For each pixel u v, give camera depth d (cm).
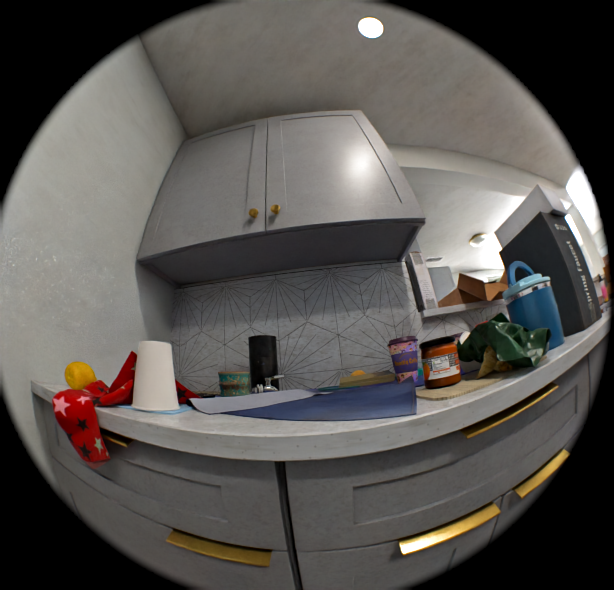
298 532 16.1
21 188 18.6
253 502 18.1
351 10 37.5
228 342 91.7
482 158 122.4
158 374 29.2
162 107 76.7
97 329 52.3
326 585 11.4
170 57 53.2
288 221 70.1
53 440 20.5
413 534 13.9
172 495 18.9
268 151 86.0
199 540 15.1
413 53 57.9
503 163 120.6
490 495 13.5
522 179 113.2
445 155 123.3
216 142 97.0
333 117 95.1
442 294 252.7
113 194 58.7
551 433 14.2
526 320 28.9
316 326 90.2
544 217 30.8
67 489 16.0
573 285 24.2
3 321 17.3
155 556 13.2
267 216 71.8
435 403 20.8
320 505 17.4
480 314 82.9
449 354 28.6
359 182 74.5
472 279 72.2
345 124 91.3
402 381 48.9
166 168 93.1
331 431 18.3
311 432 18.6
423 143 124.9
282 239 78.1
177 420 23.0
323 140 86.5
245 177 81.7
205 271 94.3
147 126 69.7
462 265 336.5
